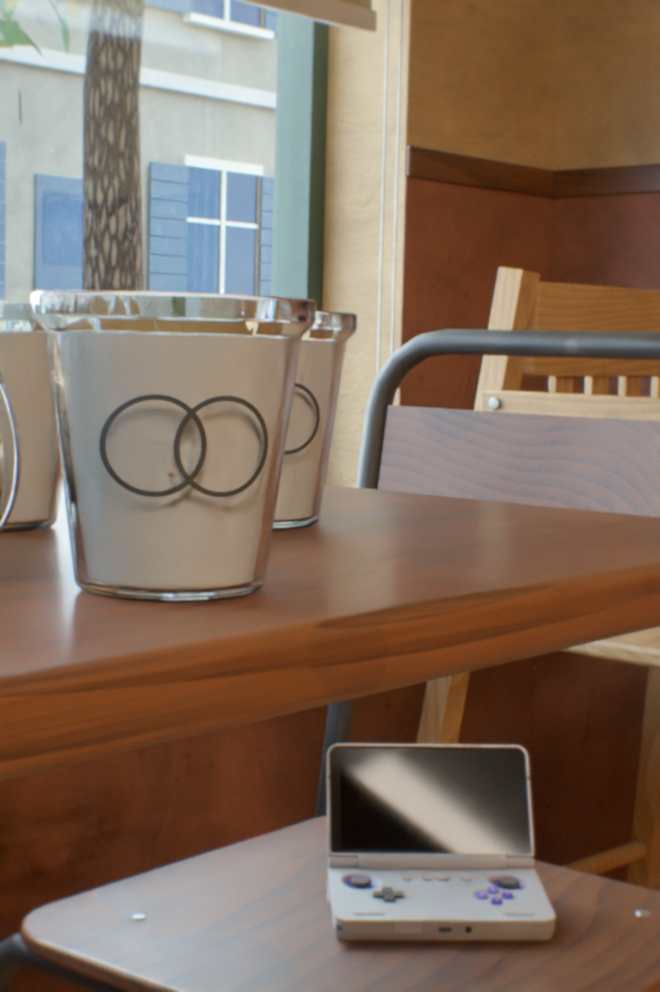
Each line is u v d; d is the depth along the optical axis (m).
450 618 0.516
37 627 0.451
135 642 0.432
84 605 0.490
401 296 1.881
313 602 0.506
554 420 1.249
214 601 0.503
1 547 0.620
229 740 1.723
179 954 0.986
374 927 1.013
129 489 0.488
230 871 1.143
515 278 1.530
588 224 2.055
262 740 1.762
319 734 1.832
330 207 1.946
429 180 1.900
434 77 1.895
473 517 0.773
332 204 1.944
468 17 1.934
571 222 2.072
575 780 2.112
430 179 1.897
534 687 2.147
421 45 1.873
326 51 1.929
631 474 1.204
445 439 1.302
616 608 0.595
